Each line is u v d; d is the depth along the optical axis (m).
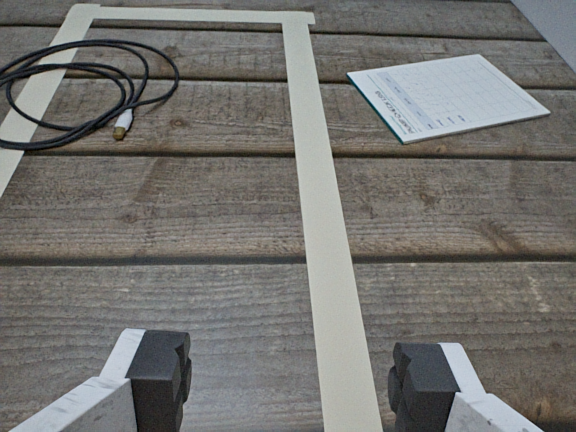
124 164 0.462
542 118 0.558
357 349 0.340
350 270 0.388
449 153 0.502
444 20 0.731
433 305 0.369
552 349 0.348
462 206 0.447
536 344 0.350
